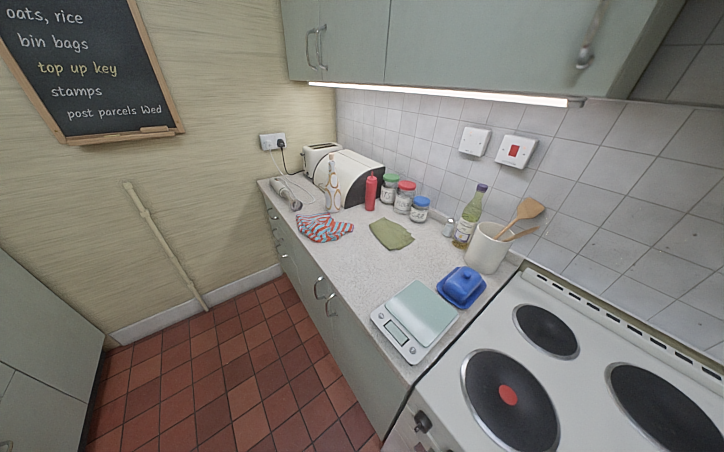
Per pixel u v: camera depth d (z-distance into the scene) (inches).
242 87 41.52
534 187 25.55
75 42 27.32
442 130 33.09
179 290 52.67
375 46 23.88
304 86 48.39
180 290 52.82
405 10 19.69
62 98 28.78
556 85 13.17
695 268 17.48
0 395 24.68
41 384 29.87
